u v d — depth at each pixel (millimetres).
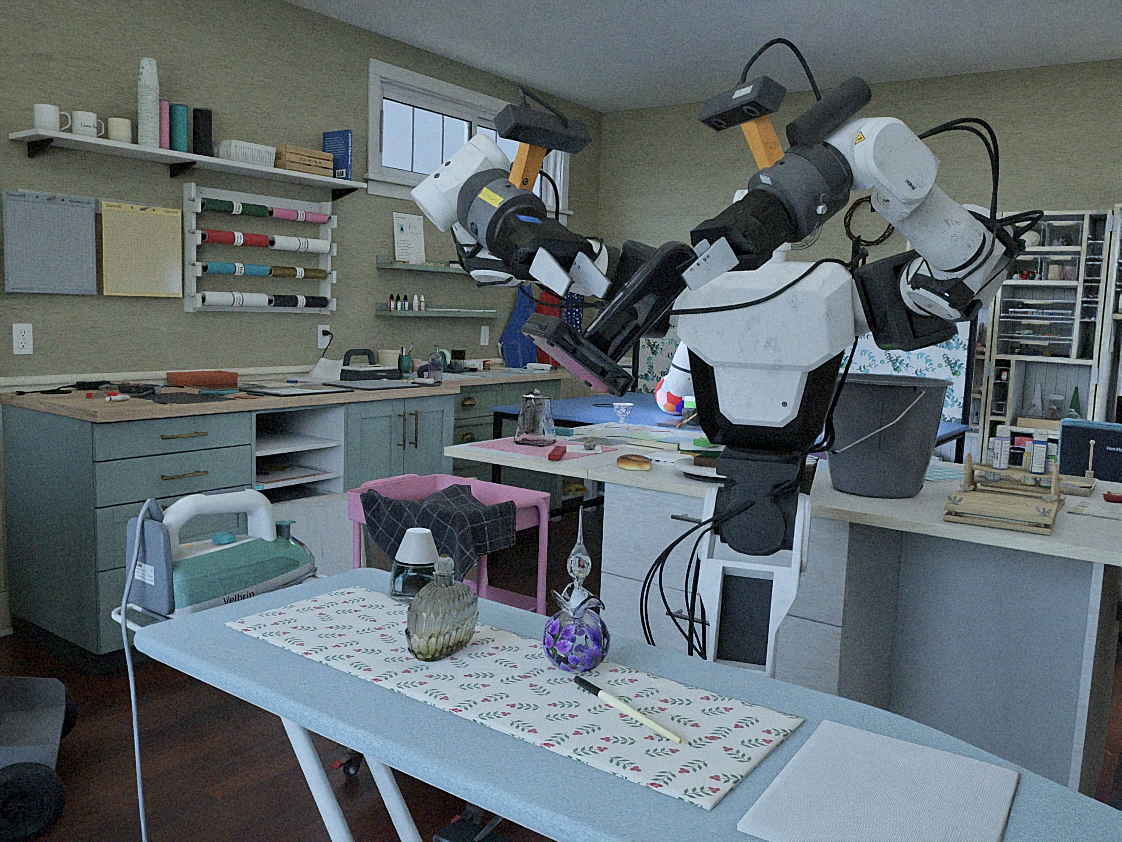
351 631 1082
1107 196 4537
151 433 3040
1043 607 2189
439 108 5018
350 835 1084
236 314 4052
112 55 3491
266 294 4170
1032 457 2086
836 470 2170
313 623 1103
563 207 5934
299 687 926
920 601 2358
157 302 3742
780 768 795
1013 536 1786
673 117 5906
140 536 1144
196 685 2988
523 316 5594
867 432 2082
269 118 4091
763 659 1486
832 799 738
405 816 1148
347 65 4418
